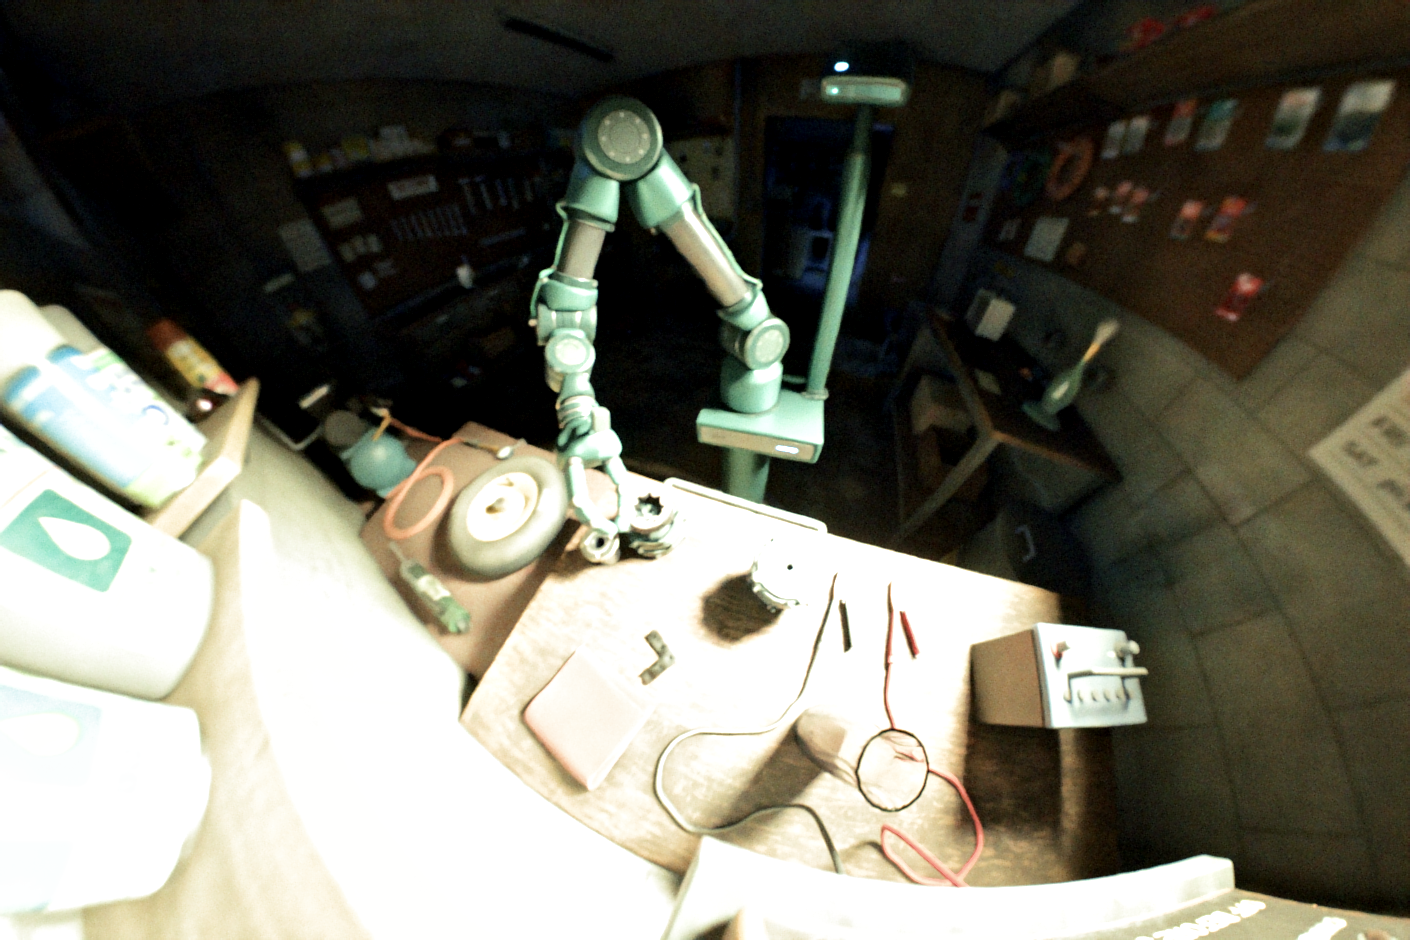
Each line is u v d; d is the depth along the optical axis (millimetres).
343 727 123
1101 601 492
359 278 1219
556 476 705
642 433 1844
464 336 2261
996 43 673
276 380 883
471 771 198
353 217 998
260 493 268
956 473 832
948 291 2171
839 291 554
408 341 1436
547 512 626
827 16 902
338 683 161
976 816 180
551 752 265
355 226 1039
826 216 4273
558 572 452
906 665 345
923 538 1127
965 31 687
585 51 1156
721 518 534
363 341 1413
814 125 3489
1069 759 192
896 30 890
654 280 3225
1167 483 372
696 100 1959
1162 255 340
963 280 1871
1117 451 553
